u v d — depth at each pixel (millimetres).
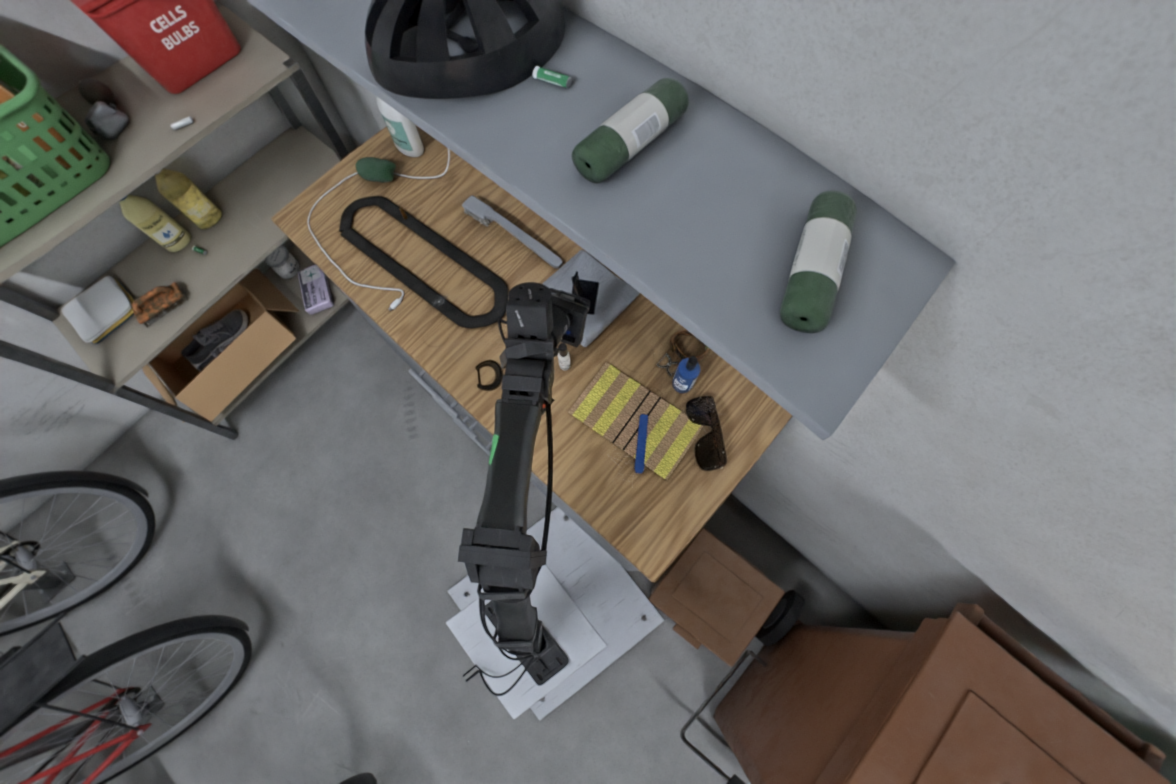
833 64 499
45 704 1066
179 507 1885
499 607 767
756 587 1462
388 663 1728
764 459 1441
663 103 575
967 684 831
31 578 1476
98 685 1697
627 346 1096
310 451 1951
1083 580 801
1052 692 825
